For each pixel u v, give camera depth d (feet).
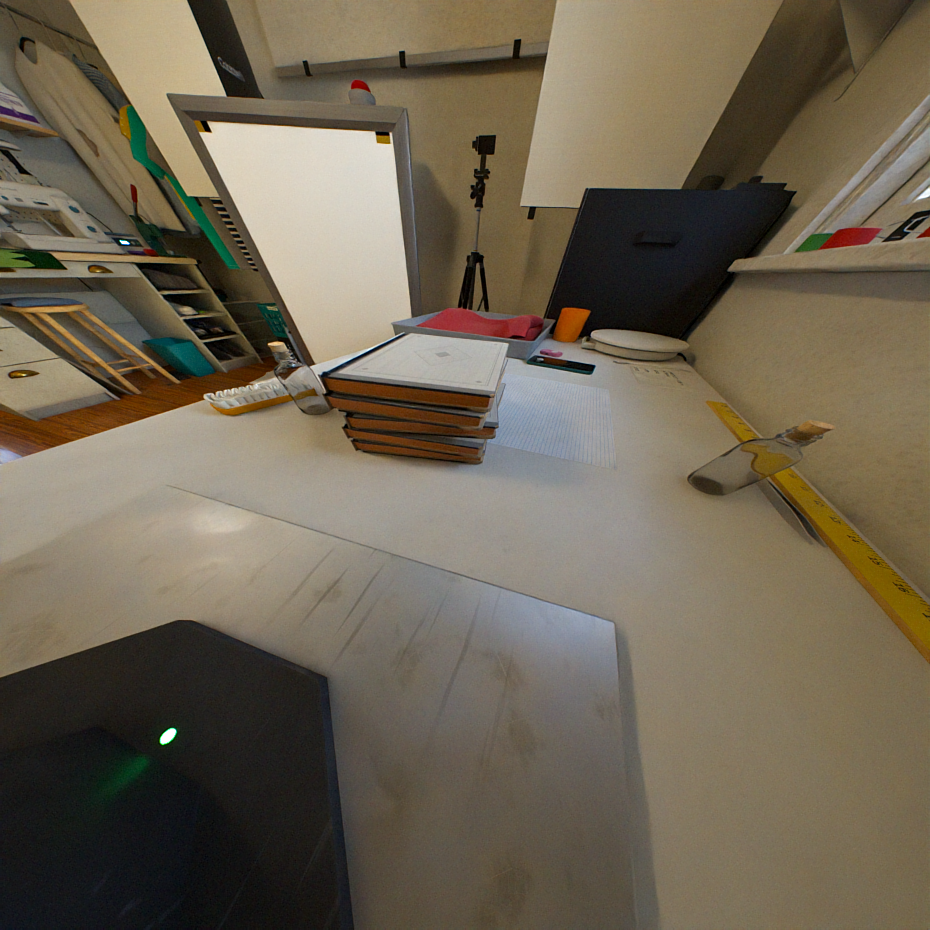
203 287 5.786
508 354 1.829
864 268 0.954
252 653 0.361
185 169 3.462
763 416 1.236
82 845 0.191
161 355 6.003
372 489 0.714
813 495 0.791
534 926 0.235
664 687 0.406
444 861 0.258
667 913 0.261
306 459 0.801
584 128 2.281
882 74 1.440
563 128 2.314
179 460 0.760
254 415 0.993
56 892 0.170
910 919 0.267
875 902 0.273
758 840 0.299
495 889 0.248
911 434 0.735
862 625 0.502
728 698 0.400
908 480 0.703
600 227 1.946
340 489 0.707
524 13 2.829
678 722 0.375
